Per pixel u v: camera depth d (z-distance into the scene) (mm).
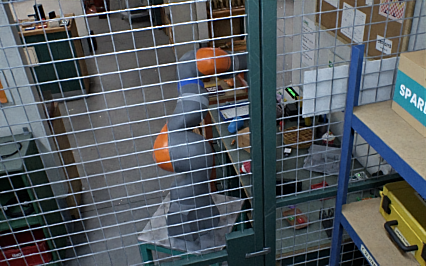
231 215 1898
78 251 2985
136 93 5170
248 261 1509
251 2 1036
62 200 3012
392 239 1219
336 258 1494
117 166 3854
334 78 1232
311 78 1215
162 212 1950
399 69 1078
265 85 1156
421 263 1123
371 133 1065
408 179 942
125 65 6000
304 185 2020
